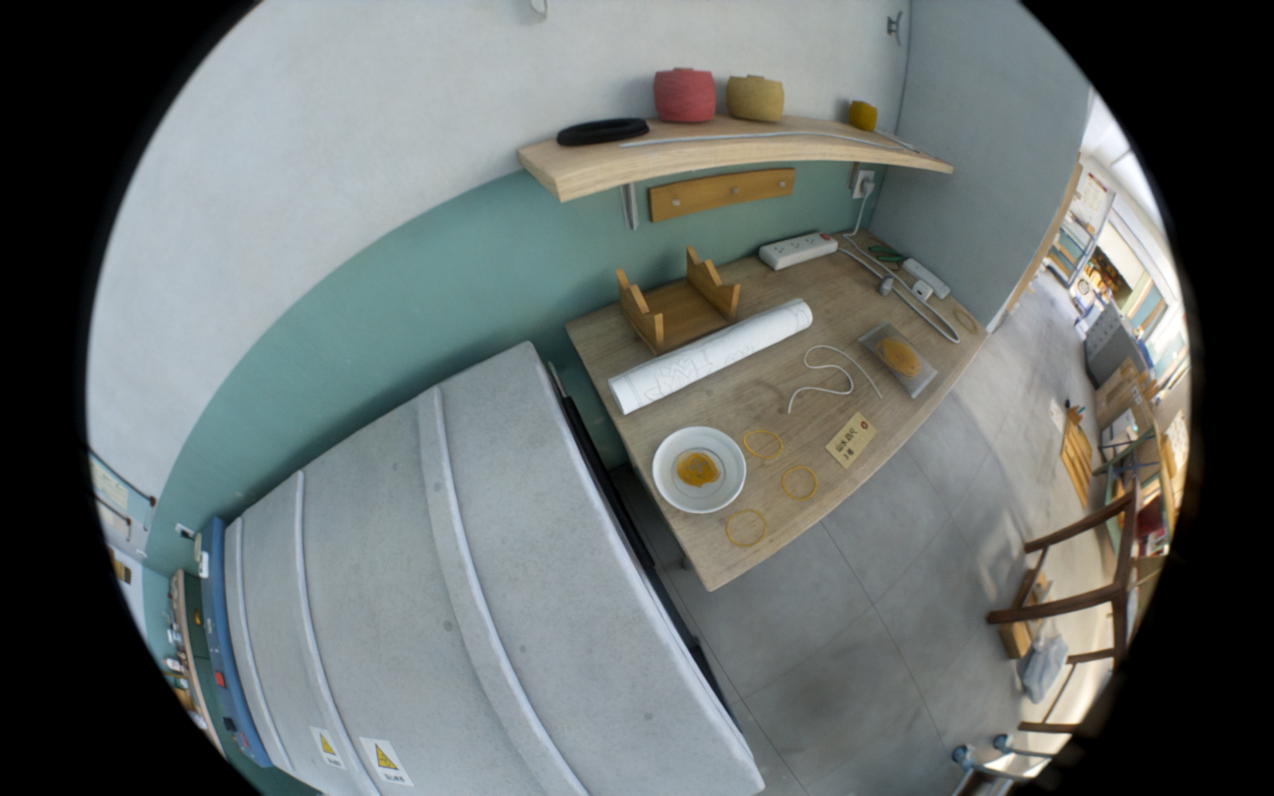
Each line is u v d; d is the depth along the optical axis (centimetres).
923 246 56.9
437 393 38.9
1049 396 105.0
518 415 37.3
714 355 42.1
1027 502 78.4
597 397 76.8
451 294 40.1
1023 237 27.2
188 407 15.6
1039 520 69.5
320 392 36.8
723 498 35.0
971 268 45.6
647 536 109.4
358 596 24.6
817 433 39.0
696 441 39.5
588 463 46.2
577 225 41.6
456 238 34.4
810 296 53.7
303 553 26.8
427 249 33.2
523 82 22.5
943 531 88.8
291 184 15.4
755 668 77.8
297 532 27.6
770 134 24.0
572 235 42.6
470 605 23.8
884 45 22.5
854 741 49.0
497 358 42.9
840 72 29.7
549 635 23.6
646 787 13.5
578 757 15.9
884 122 41.1
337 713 13.1
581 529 29.3
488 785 12.4
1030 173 16.8
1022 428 101.1
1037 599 42.0
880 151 26.5
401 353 42.1
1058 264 186.0
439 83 18.0
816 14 18.9
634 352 49.5
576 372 66.5
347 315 32.3
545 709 19.1
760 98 26.3
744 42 24.3
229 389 22.7
